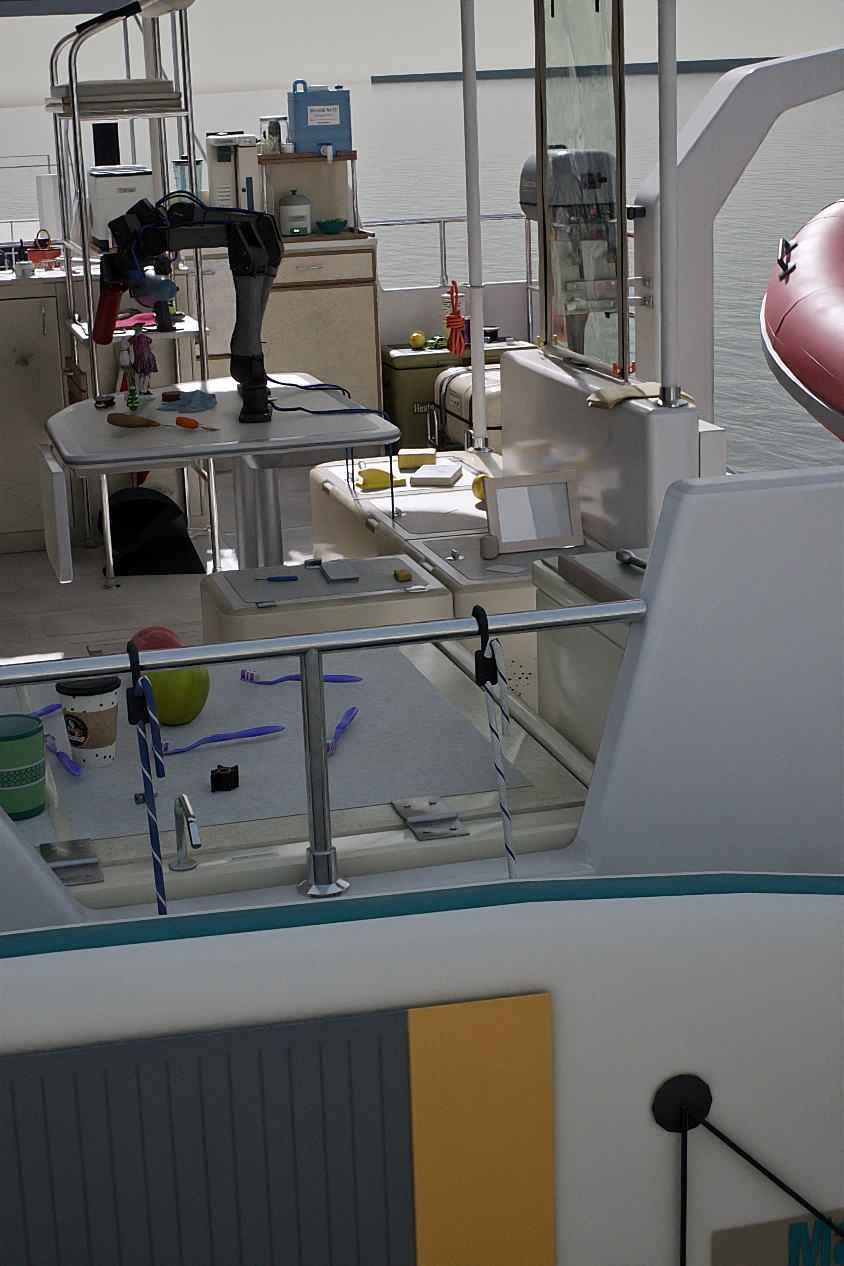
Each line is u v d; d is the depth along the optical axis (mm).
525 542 4684
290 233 8413
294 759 2650
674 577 2261
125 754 2696
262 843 2381
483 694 2905
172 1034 1659
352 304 8209
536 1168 1762
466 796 2493
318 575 4546
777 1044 1803
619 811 2313
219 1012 1667
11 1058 1615
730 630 2293
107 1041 1646
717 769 2332
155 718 2138
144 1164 1666
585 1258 1804
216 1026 1667
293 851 2336
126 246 5046
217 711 2866
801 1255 1864
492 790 2509
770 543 2279
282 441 4676
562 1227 1790
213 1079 1664
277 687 2969
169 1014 1657
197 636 5837
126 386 6903
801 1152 1836
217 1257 1704
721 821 2350
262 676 3027
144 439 4756
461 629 2235
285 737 2741
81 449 4660
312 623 4323
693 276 6777
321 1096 1693
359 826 2412
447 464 5791
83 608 6199
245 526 5051
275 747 2701
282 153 8284
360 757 2648
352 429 4780
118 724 2824
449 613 4398
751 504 2262
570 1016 1746
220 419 4998
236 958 1675
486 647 2229
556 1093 1756
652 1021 1767
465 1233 1760
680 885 1810
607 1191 1793
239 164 8259
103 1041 1645
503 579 4453
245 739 2739
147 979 1654
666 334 4405
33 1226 1654
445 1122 1728
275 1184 1701
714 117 6670
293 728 2778
